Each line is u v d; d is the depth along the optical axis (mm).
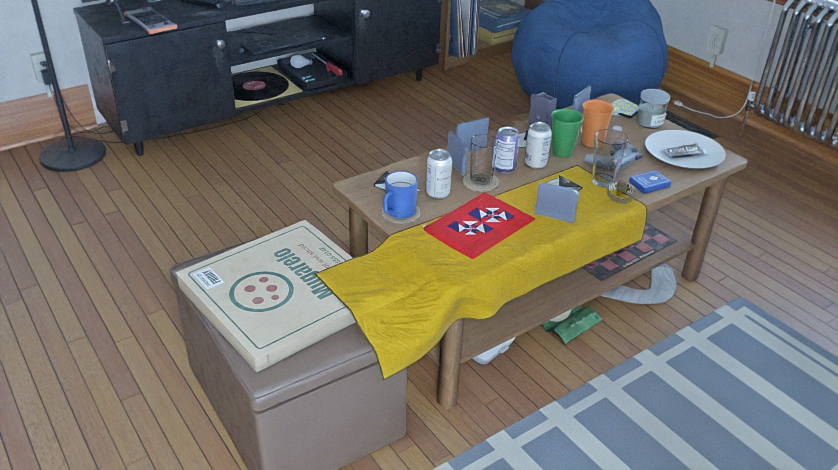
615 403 2107
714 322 2387
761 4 3297
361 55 3442
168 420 2026
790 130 3167
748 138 3387
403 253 1899
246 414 1701
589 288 2292
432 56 3679
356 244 2215
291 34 3364
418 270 1852
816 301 2491
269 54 3211
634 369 2213
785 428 2050
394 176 2008
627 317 2404
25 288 2444
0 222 2730
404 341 1762
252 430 1697
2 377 2134
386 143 3267
